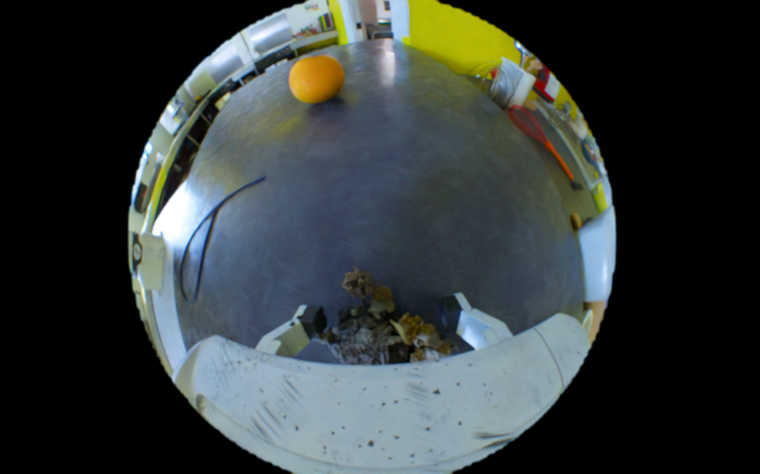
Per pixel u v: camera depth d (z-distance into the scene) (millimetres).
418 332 81
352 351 84
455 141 147
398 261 123
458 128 152
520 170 133
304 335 85
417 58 219
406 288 118
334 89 154
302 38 922
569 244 106
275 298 123
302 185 147
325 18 676
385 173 142
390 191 137
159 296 161
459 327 78
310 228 135
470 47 231
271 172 157
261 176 158
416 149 147
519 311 102
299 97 153
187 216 166
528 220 120
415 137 151
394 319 96
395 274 121
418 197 134
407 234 127
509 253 115
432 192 134
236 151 180
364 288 93
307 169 152
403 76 191
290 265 129
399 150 148
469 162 139
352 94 182
